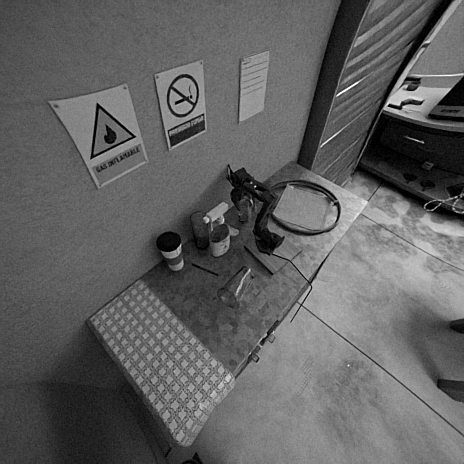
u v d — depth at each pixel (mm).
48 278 621
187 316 840
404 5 1333
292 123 1179
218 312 853
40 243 556
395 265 2088
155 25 496
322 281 1971
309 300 1868
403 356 1639
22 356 718
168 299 874
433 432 1449
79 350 883
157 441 1331
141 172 669
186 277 930
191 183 854
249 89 805
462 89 1939
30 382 806
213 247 921
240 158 1003
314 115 1247
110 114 513
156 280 918
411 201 2599
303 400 1462
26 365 749
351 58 1187
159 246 822
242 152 990
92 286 759
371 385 1525
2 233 498
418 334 1733
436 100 2276
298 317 1785
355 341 1690
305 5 804
